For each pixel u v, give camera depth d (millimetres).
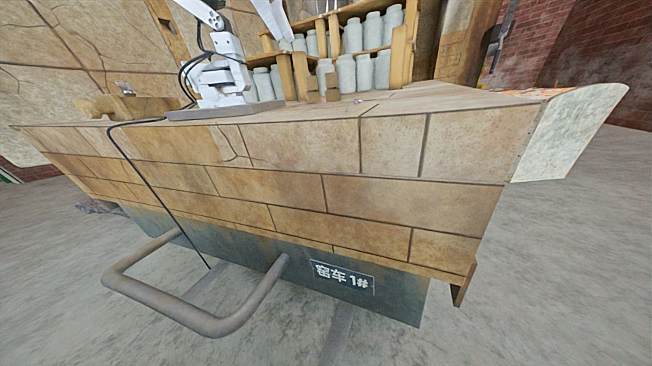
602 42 2070
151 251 506
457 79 1433
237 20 1222
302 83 681
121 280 411
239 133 250
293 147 228
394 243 245
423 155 176
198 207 405
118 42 928
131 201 529
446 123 156
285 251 415
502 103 143
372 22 847
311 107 348
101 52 904
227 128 253
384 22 845
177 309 337
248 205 330
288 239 338
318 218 277
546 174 1124
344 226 264
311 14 1712
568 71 2381
